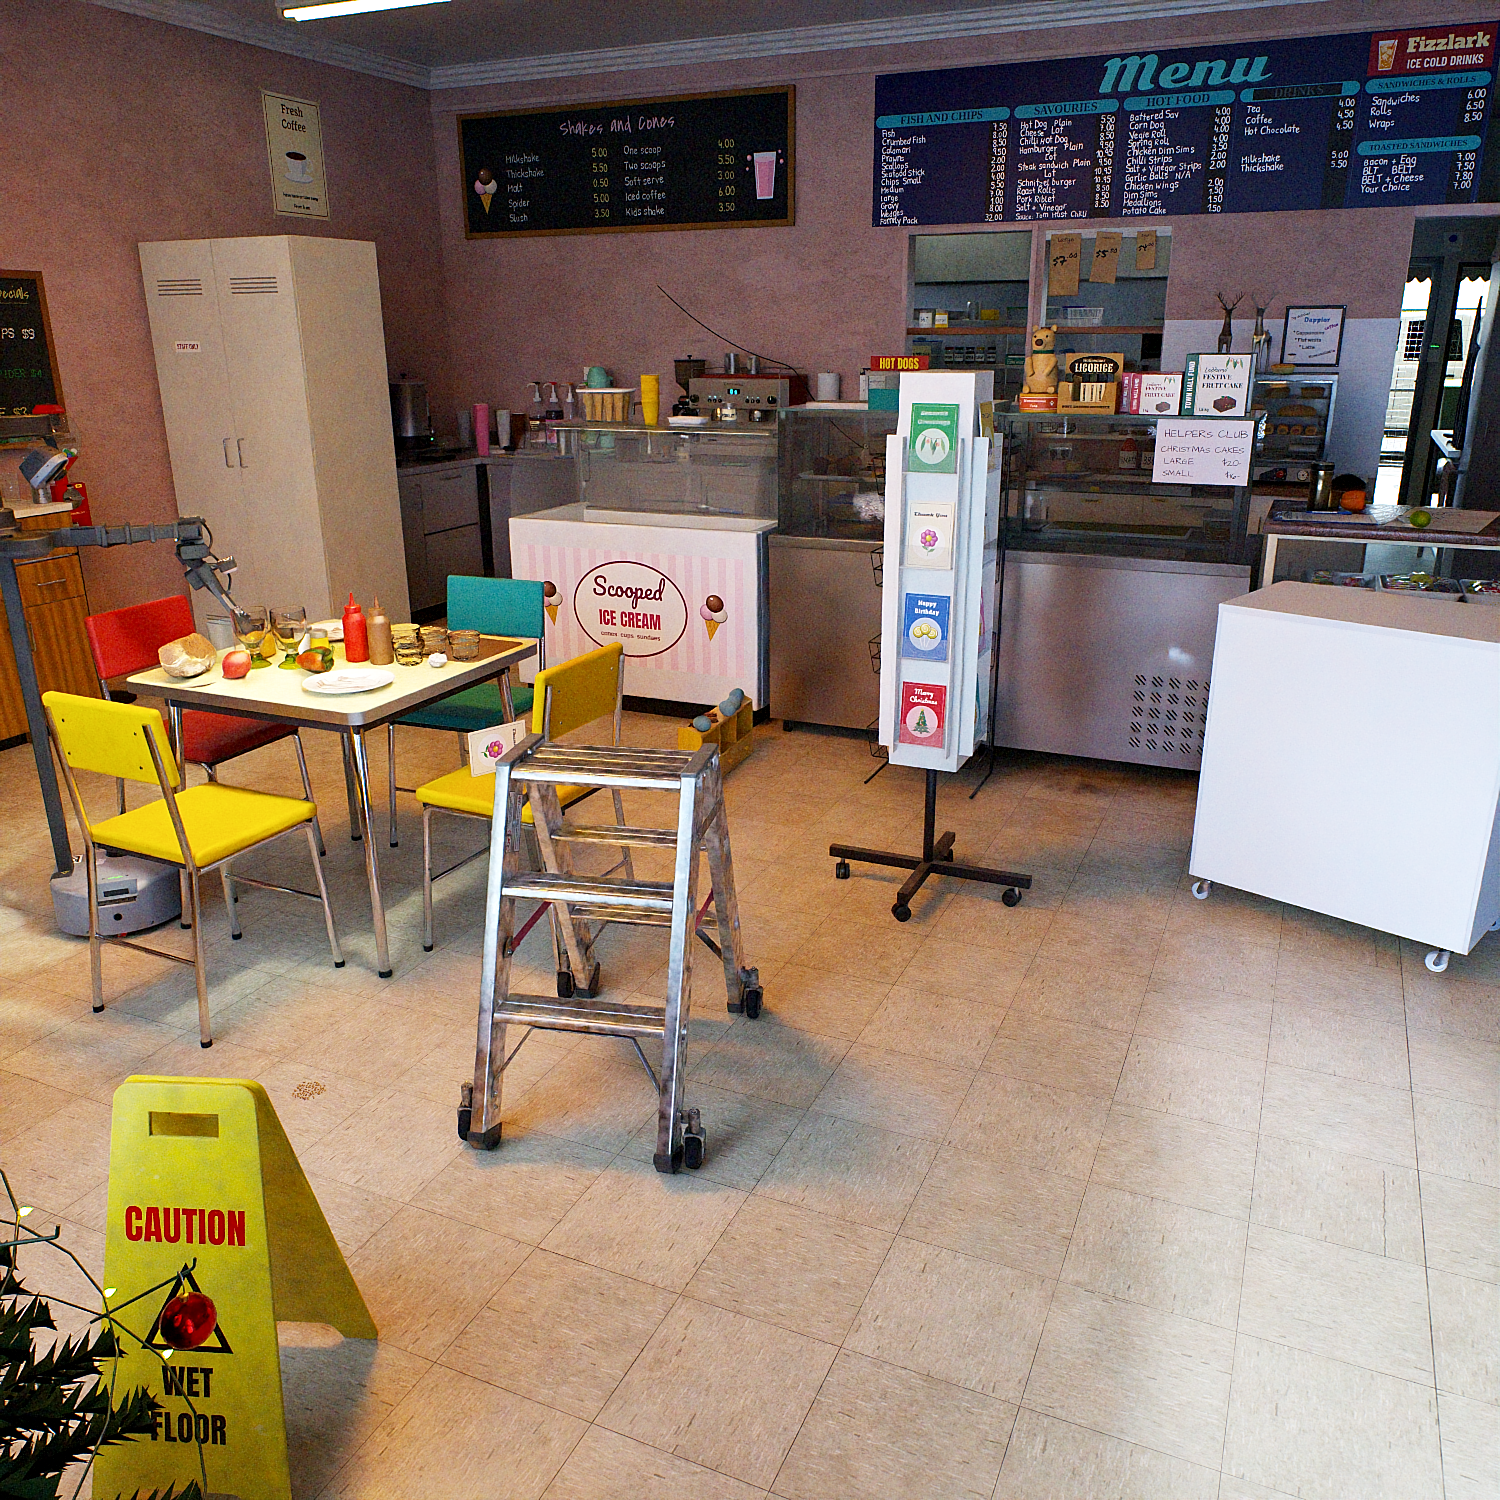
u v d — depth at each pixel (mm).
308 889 3820
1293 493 5760
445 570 7317
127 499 6033
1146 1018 3075
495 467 7456
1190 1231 2349
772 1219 2390
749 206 6983
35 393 5528
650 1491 1831
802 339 7107
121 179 5788
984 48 6282
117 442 5944
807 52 6635
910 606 3424
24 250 5409
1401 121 5662
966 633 3415
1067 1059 2905
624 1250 2312
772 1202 2436
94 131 5635
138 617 3788
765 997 3184
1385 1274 2239
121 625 3734
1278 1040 2976
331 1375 2038
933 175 6550
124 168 5795
